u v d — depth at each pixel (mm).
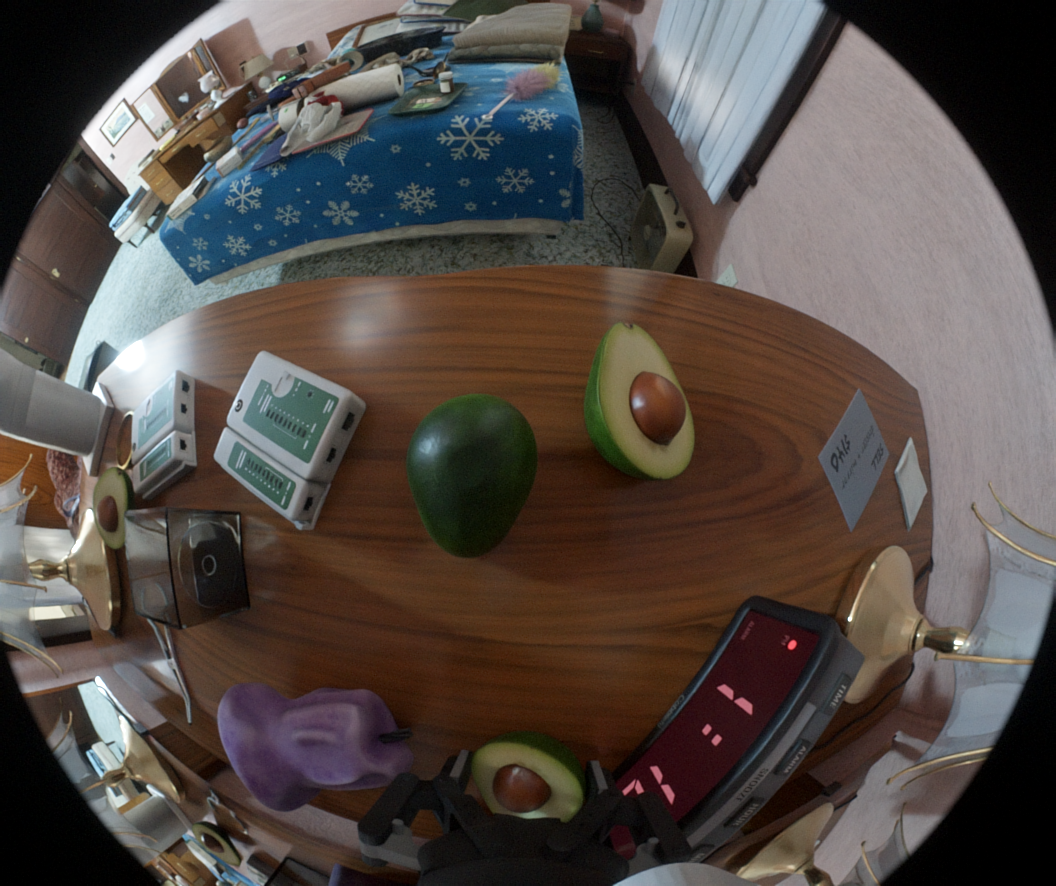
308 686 183
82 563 133
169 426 182
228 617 187
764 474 210
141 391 214
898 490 210
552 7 408
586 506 205
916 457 211
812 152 291
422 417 212
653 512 205
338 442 195
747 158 486
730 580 199
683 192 903
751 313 229
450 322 222
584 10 658
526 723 184
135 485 175
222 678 178
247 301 227
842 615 180
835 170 260
